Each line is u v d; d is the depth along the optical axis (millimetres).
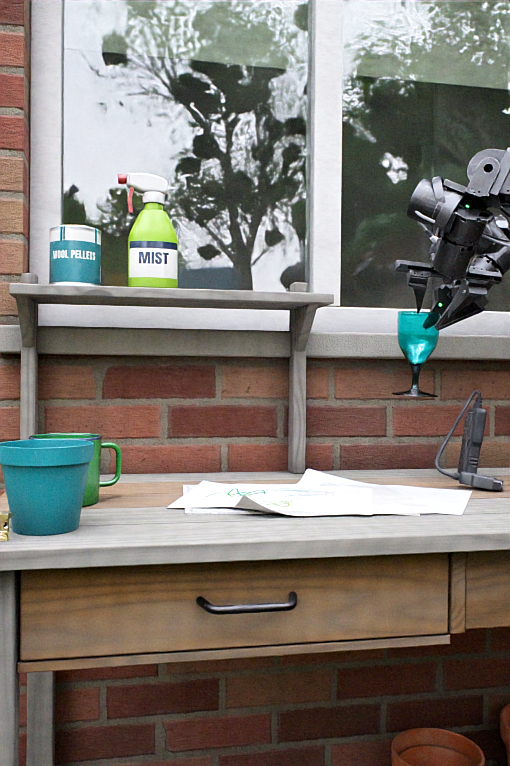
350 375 1389
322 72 1455
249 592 815
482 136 2609
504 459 1454
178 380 1326
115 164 2767
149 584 793
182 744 1334
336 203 1463
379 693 1408
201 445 1335
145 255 1172
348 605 838
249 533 814
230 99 2850
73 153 2737
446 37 1623
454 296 1208
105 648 785
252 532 819
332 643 837
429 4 1614
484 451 1445
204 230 2836
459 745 1282
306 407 1373
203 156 2832
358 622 840
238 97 2856
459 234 1045
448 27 1624
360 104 2954
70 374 1288
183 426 1328
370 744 1405
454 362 1431
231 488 1111
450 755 1286
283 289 2900
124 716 1313
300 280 2913
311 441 1376
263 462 1358
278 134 2889
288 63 1554
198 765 1340
